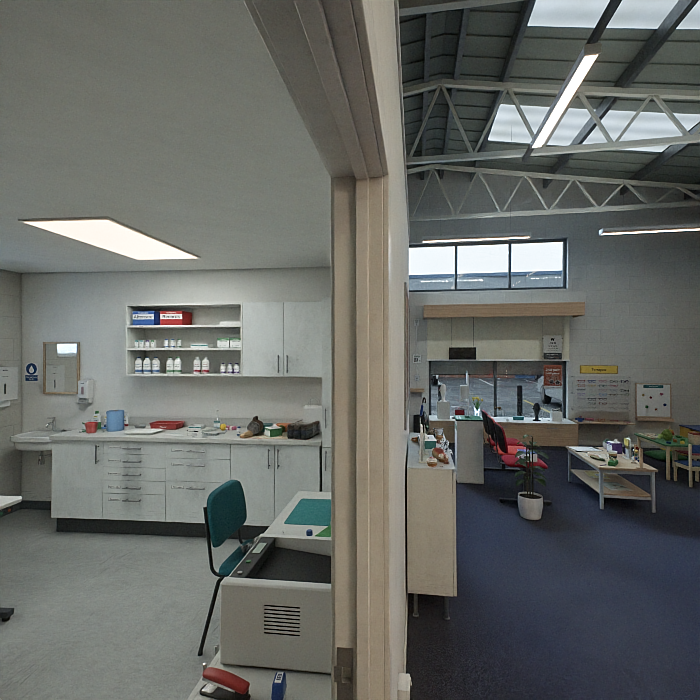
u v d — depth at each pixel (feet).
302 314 13.685
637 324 25.770
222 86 4.677
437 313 25.642
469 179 27.013
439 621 9.303
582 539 13.325
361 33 1.785
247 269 14.952
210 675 4.225
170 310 15.316
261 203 8.311
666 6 13.582
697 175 23.657
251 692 4.267
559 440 24.771
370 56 1.924
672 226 19.919
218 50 4.134
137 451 13.467
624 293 25.855
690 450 18.478
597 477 17.682
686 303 25.426
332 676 3.259
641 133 20.295
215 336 15.098
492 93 18.830
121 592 10.505
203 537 13.410
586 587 10.692
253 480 12.971
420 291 27.741
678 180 24.473
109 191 7.766
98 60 4.312
